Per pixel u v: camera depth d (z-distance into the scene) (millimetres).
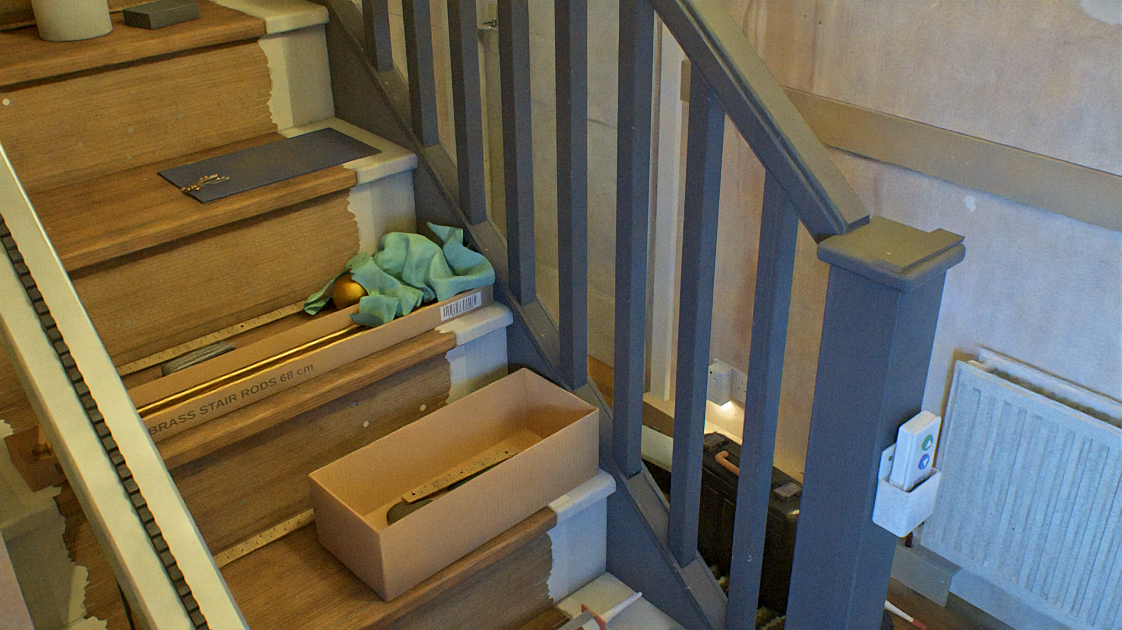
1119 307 1966
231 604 1151
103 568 1366
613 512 1653
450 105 3384
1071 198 1955
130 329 1532
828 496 1238
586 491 1589
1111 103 1855
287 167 1677
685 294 1359
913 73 2129
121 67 1624
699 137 1249
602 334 3380
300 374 1486
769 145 1156
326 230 1699
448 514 1412
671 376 3026
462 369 1678
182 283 1561
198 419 1400
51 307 1214
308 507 1564
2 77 1497
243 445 1446
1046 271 2053
